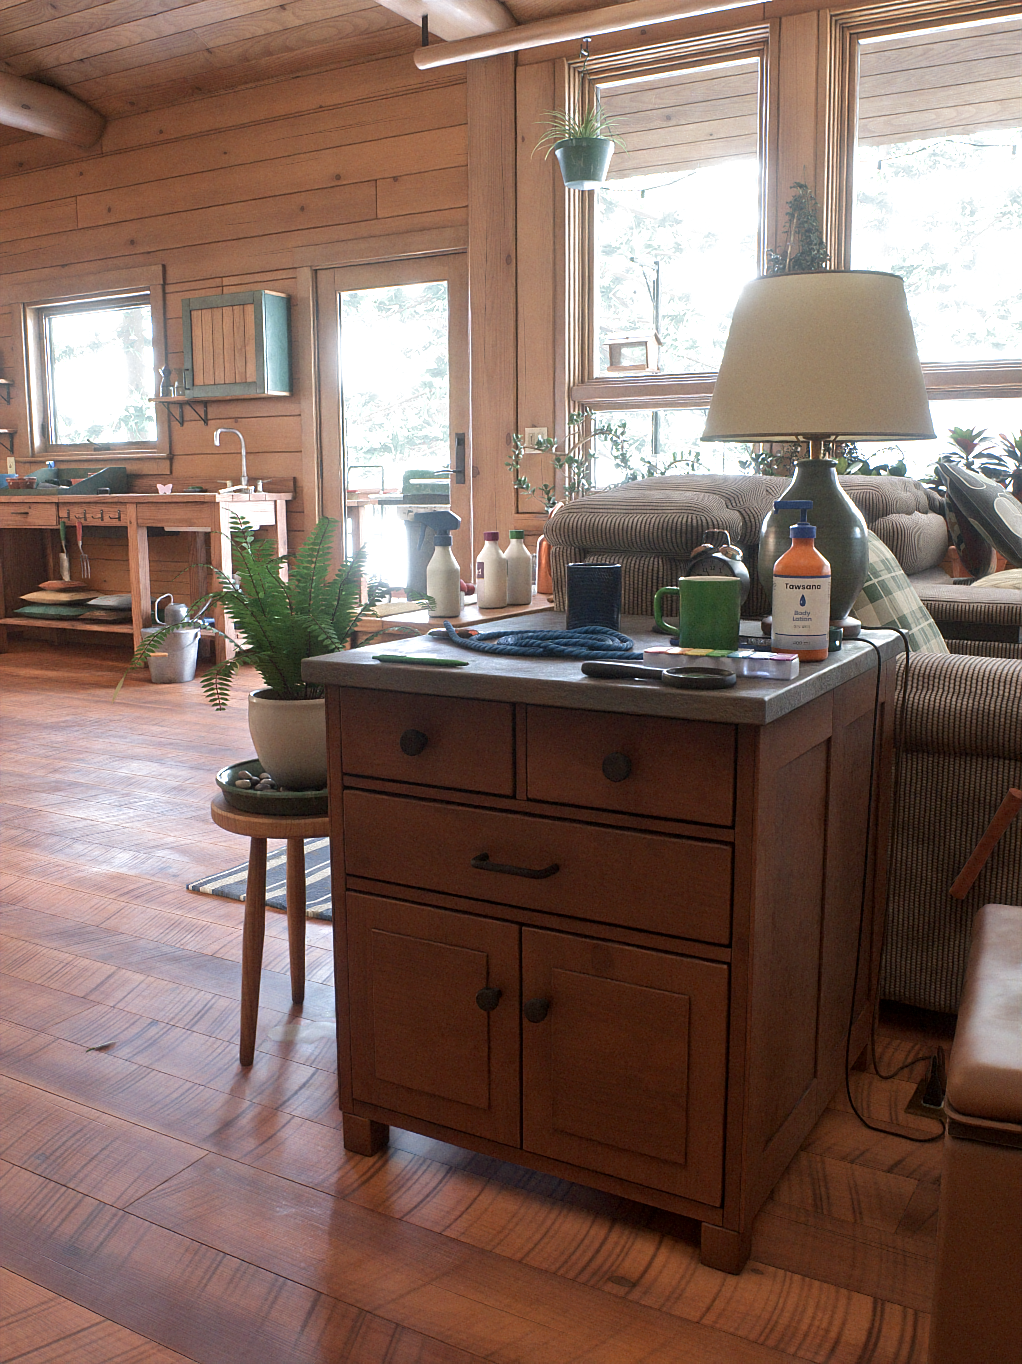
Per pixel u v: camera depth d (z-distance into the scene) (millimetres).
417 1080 1672
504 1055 1597
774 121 4958
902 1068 1997
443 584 2287
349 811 1667
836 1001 1781
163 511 6217
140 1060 2049
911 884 2054
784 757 1449
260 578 2031
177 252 6681
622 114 5968
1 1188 1668
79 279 7050
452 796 1584
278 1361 1335
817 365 1662
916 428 1690
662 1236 1559
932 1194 1642
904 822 2046
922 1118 1843
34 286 7246
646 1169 1513
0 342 7502
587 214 5545
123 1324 1393
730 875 1402
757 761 1368
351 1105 1751
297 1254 1526
